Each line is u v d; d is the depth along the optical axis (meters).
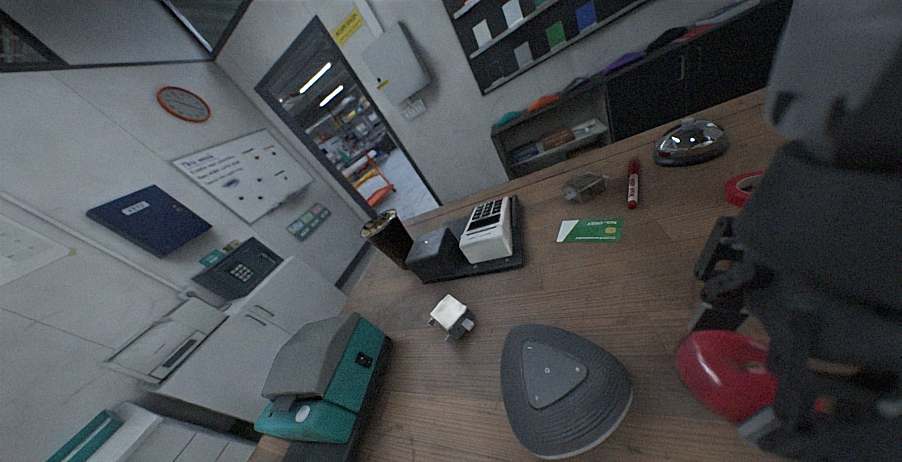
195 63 2.082
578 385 0.196
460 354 0.310
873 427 0.083
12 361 1.104
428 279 0.447
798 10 0.078
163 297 1.549
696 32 1.319
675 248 0.276
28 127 1.307
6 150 1.235
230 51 2.126
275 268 1.860
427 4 1.648
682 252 0.269
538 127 2.019
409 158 2.473
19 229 1.204
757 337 0.190
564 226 0.394
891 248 0.073
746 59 1.289
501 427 0.228
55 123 1.385
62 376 1.194
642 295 0.255
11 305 1.137
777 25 1.189
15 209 1.211
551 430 0.185
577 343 0.222
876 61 0.061
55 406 1.158
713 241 0.168
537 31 1.615
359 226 3.190
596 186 0.404
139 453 0.929
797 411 0.107
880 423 0.081
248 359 1.455
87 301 1.311
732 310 0.167
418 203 3.624
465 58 1.810
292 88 7.924
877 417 0.098
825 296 0.100
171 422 1.121
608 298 0.271
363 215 3.200
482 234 0.391
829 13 0.068
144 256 1.529
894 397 0.095
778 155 0.098
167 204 1.607
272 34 1.967
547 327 0.250
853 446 0.088
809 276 0.090
